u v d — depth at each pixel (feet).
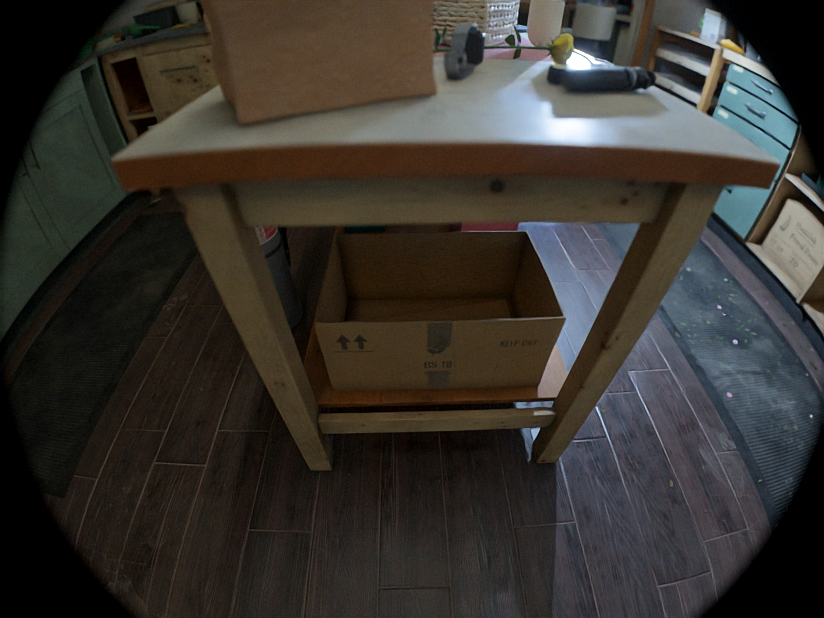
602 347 2.104
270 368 2.120
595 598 2.462
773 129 4.407
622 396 3.753
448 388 2.884
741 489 2.957
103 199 5.795
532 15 2.562
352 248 3.163
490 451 3.348
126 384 3.816
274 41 1.155
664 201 1.520
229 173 1.181
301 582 2.564
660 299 1.820
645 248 1.677
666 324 4.493
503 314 3.401
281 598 2.475
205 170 1.167
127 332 4.362
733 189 5.400
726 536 2.672
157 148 1.156
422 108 1.397
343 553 2.727
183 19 5.904
